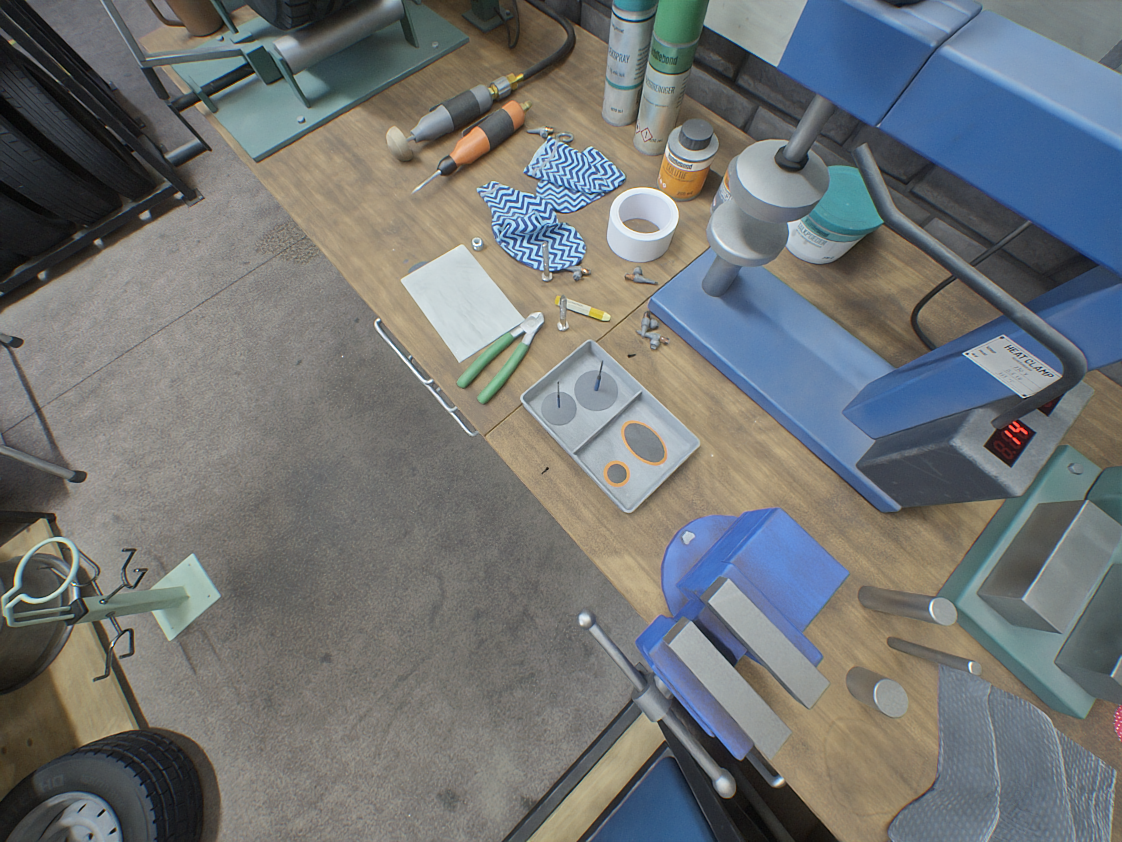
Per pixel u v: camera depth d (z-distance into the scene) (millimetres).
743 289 518
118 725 1116
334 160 648
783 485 464
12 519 1247
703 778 641
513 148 649
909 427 399
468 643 1213
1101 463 465
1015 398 337
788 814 1063
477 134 611
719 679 276
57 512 1365
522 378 515
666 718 338
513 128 640
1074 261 468
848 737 384
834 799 369
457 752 1123
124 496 1379
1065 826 324
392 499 1359
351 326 1584
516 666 1191
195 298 1644
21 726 1118
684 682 293
